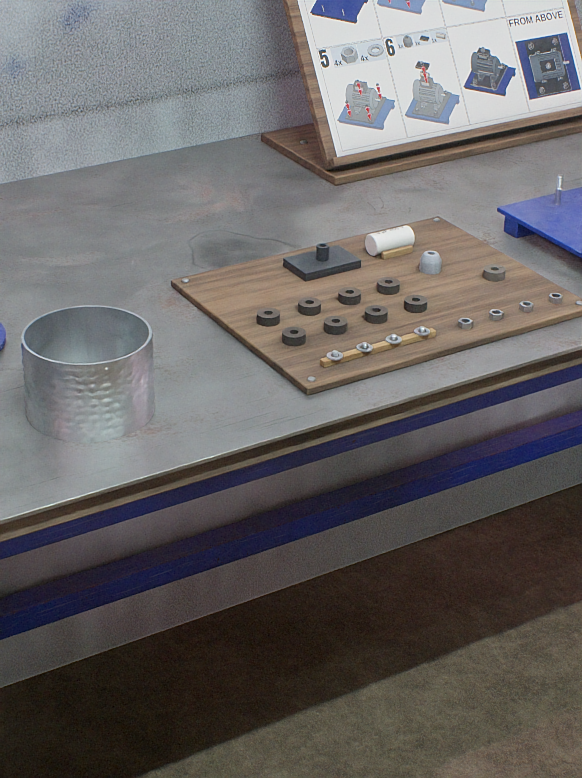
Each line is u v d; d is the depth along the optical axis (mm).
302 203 1937
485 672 2380
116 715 2283
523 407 2677
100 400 1420
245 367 1568
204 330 1637
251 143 2116
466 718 2289
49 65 1947
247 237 1845
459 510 2703
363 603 2525
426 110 2062
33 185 1976
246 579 2505
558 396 2712
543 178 2022
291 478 2462
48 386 1420
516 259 1803
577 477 2833
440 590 2558
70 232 1851
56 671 2367
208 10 2031
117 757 2207
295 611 2504
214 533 2355
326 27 2001
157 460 1414
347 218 1899
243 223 1881
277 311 1635
